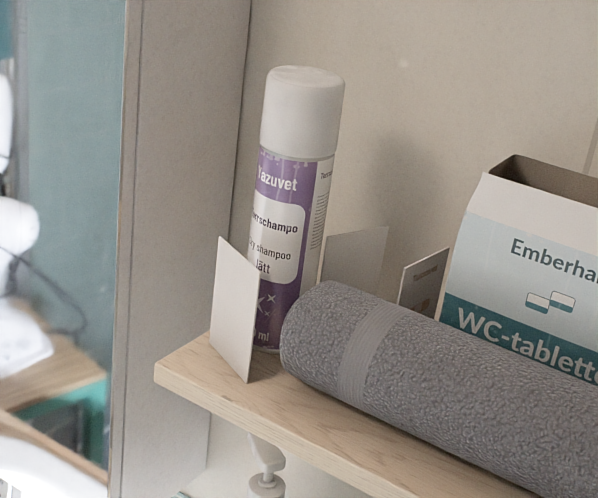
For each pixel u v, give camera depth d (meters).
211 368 0.673
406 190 0.743
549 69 0.647
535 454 0.541
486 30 0.663
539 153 0.671
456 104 0.695
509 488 0.591
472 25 0.668
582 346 0.603
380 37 0.712
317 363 0.613
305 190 0.642
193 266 0.829
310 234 0.662
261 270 0.675
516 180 0.665
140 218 0.739
